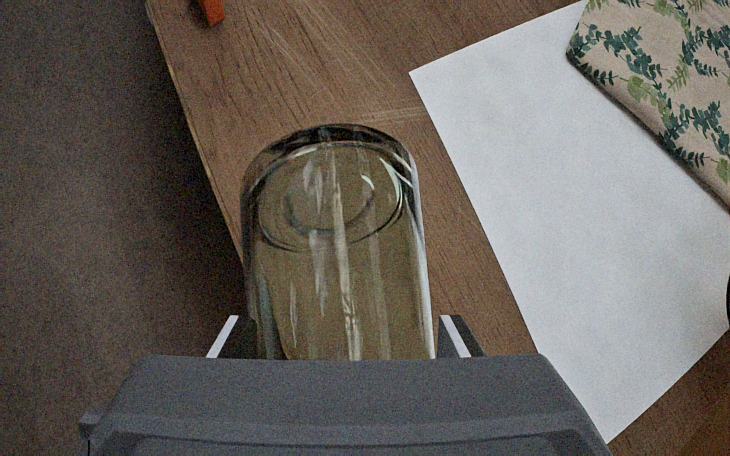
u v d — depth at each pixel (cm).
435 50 47.1
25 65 155.2
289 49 46.8
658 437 36.2
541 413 9.5
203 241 136.5
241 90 45.4
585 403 37.2
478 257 40.9
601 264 40.8
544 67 46.8
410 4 48.7
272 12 48.2
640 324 39.2
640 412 36.9
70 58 155.6
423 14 48.4
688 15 47.8
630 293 40.0
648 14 48.2
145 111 148.9
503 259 40.8
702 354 38.3
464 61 46.7
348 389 10.5
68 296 130.4
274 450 9.1
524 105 45.4
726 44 48.3
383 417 9.6
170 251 135.4
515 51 47.2
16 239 135.1
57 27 160.1
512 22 48.5
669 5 48.1
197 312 130.5
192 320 129.8
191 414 9.5
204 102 45.0
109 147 145.0
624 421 36.7
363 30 47.6
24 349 125.0
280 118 44.5
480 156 43.6
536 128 44.7
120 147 145.0
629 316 39.4
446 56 46.8
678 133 43.1
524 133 44.5
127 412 9.3
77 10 162.3
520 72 46.5
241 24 47.7
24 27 160.7
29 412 119.5
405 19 48.1
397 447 9.3
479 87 45.8
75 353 125.6
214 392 10.2
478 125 44.6
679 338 38.7
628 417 36.8
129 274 133.1
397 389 10.5
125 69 153.8
